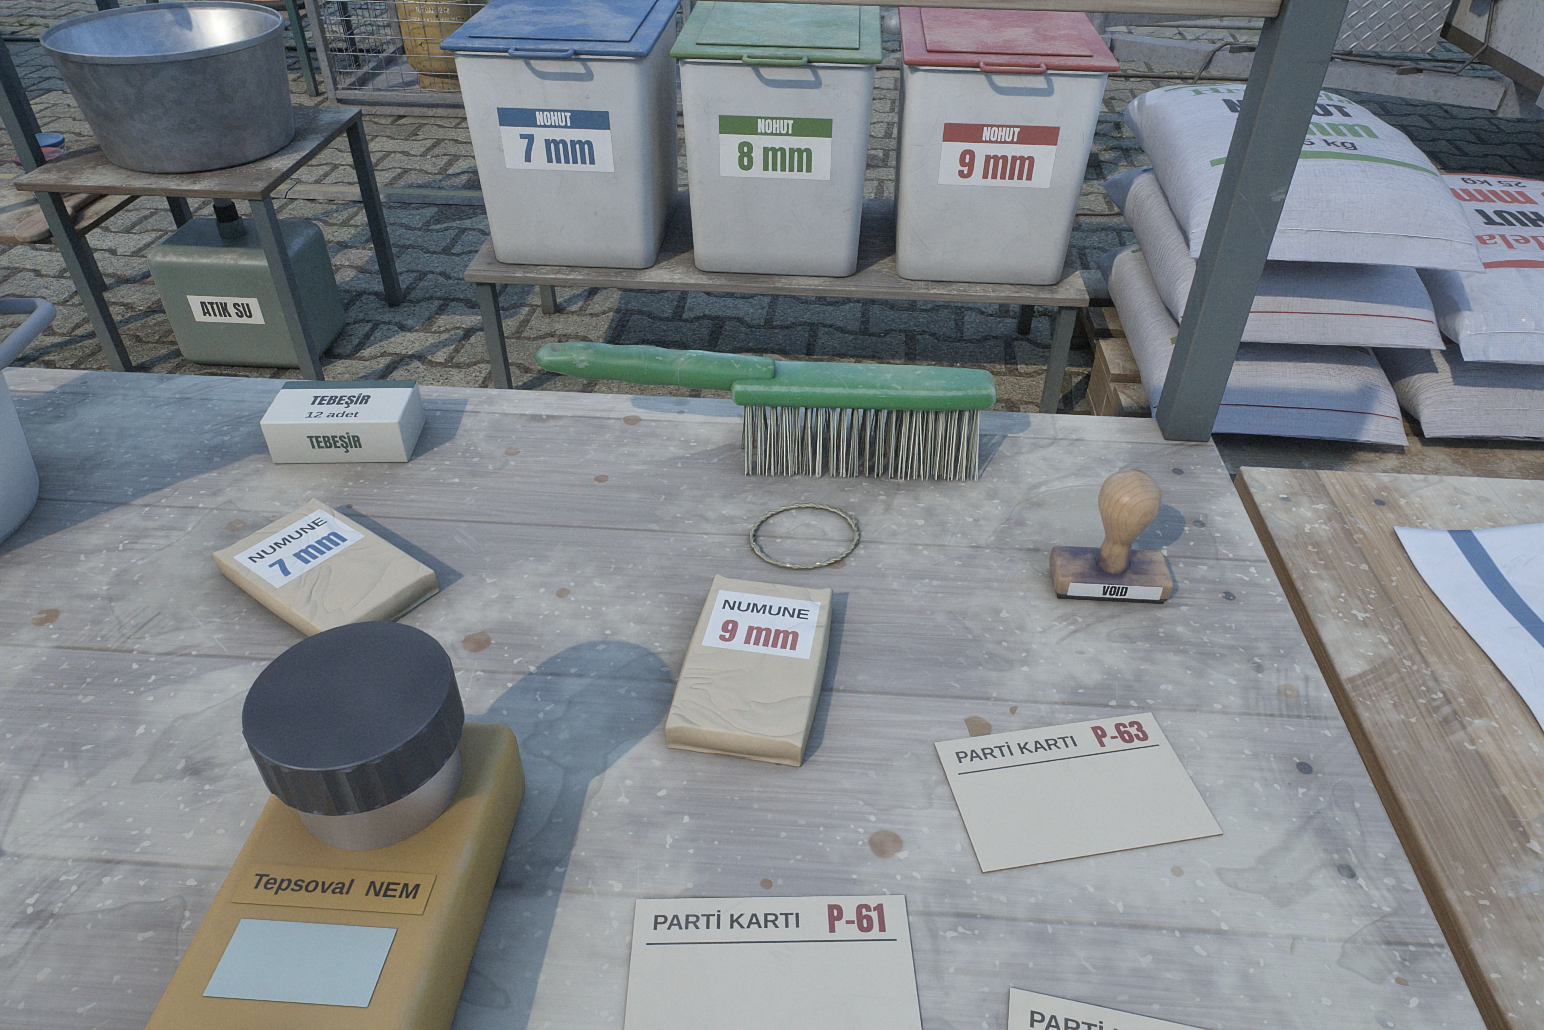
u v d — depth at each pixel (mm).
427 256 2778
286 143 2088
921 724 504
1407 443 1789
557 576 585
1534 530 688
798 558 600
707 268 2029
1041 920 424
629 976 402
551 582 581
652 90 1887
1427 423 1821
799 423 652
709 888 434
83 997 394
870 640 549
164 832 451
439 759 385
